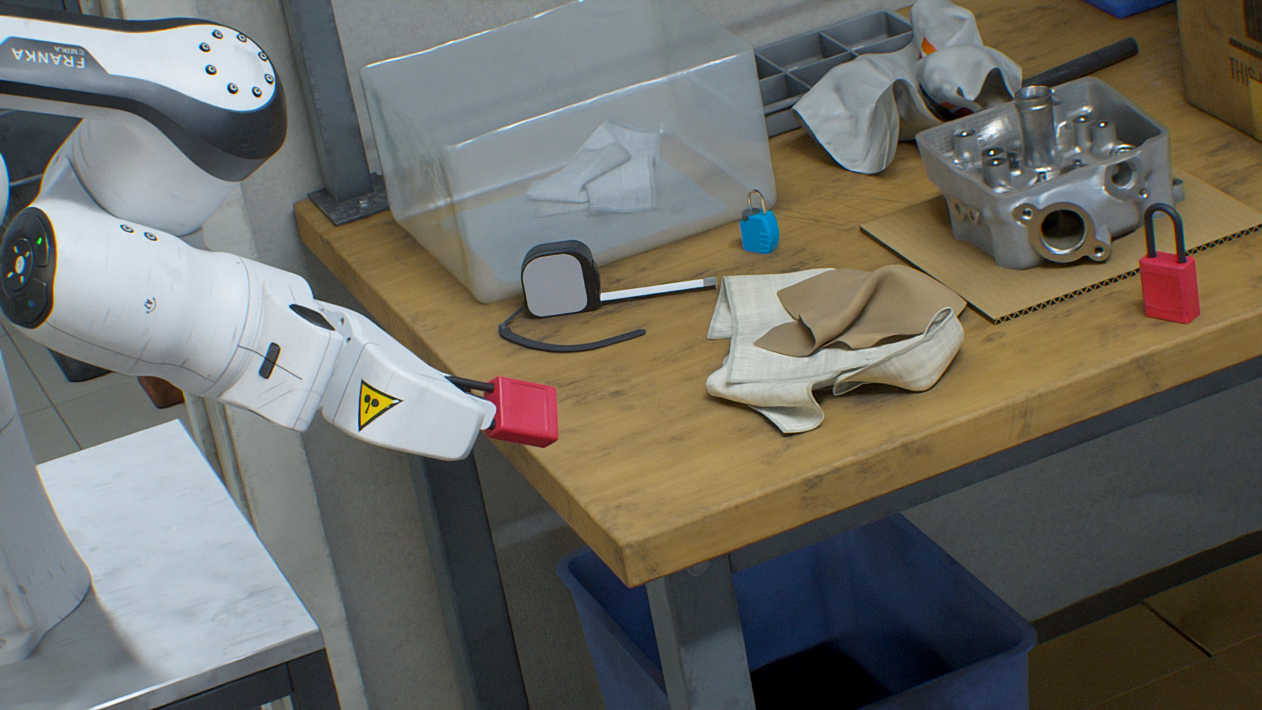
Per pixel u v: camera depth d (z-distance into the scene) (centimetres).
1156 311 226.1
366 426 186.8
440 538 282.0
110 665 207.7
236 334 185.6
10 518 210.6
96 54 179.9
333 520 288.4
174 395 452.2
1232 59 250.5
